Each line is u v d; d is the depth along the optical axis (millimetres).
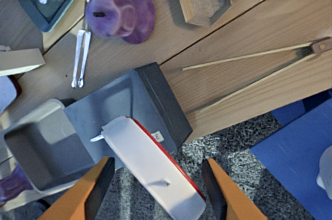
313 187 610
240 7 371
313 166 592
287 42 362
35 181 678
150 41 449
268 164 636
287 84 382
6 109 681
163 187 71
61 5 494
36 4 518
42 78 595
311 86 369
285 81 381
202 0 388
